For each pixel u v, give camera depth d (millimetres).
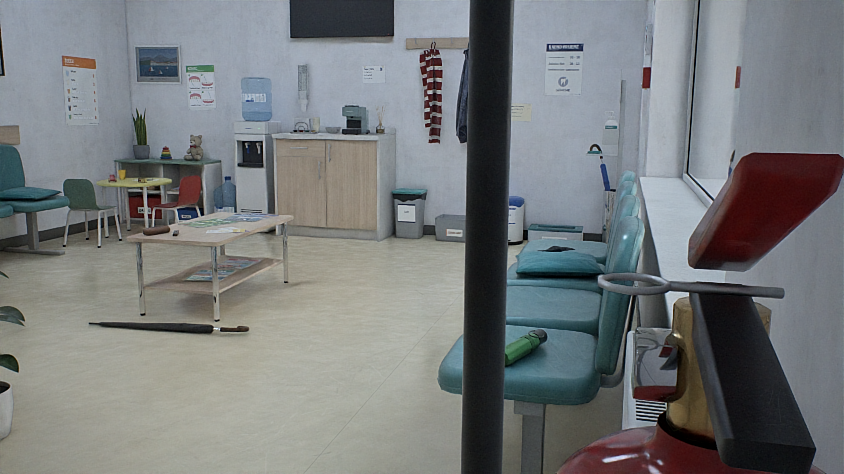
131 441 2530
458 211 6524
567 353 2134
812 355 514
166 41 7007
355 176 6234
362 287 4696
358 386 3039
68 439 2543
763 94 746
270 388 3011
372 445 2512
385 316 4052
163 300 4352
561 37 6056
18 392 2953
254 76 6828
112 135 6976
